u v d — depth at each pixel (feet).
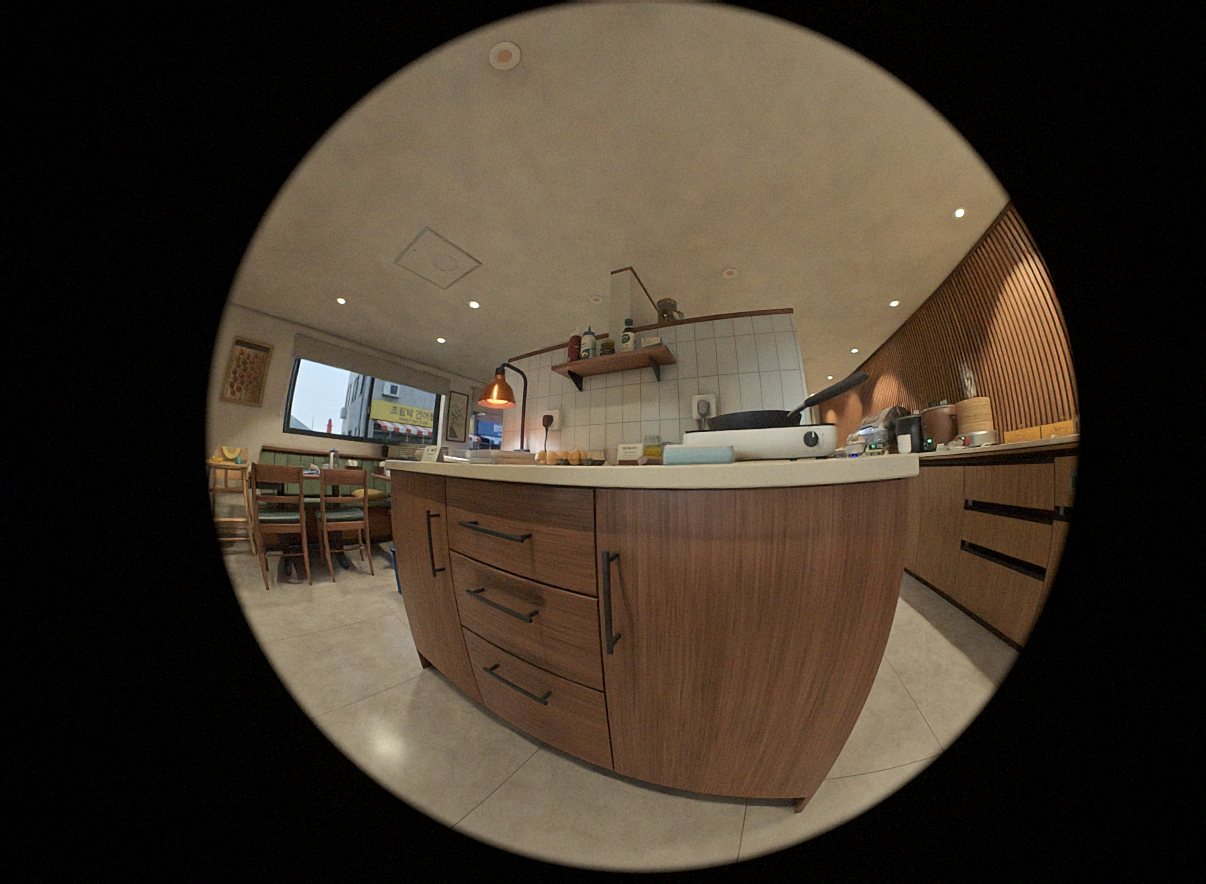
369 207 2.181
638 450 2.771
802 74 1.002
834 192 2.709
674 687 1.095
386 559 5.129
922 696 1.084
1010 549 1.288
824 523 0.984
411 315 5.905
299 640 1.163
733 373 3.067
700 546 1.165
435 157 1.935
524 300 6.345
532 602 1.460
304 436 4.587
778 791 0.676
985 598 1.499
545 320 7.501
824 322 7.070
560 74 1.277
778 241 4.221
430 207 2.812
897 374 7.020
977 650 1.092
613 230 4.257
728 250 4.707
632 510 1.297
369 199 2.035
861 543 0.906
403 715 1.193
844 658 0.823
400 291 4.743
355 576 3.643
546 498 1.485
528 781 0.986
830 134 1.717
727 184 3.094
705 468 1.121
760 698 0.929
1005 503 1.549
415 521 2.066
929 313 4.572
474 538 1.694
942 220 2.124
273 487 2.273
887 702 1.295
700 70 1.274
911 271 3.808
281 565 2.340
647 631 1.193
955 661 1.209
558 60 1.081
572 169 2.827
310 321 4.185
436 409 10.567
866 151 1.726
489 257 4.521
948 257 2.843
